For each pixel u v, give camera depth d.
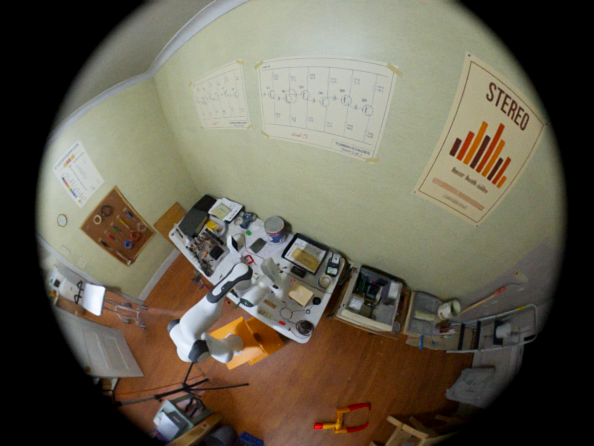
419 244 0.746
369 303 1.031
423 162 0.465
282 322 0.865
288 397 0.871
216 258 1.120
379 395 0.790
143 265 1.345
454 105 0.253
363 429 0.485
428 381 0.730
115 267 0.912
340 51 0.320
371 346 1.229
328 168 0.736
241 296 0.595
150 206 1.328
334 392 0.901
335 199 0.860
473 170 0.338
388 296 0.925
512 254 0.319
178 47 0.395
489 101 0.146
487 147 0.247
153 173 1.239
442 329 0.683
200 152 1.208
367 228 0.890
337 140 0.604
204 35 0.341
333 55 0.341
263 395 0.867
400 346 1.163
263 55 0.416
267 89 0.547
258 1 0.189
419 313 0.869
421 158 0.460
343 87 0.425
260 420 0.625
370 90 0.389
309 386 0.967
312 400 0.845
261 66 0.461
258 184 1.120
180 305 1.445
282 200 1.116
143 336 0.982
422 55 0.201
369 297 1.064
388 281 1.030
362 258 1.141
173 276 1.699
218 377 0.937
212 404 0.662
